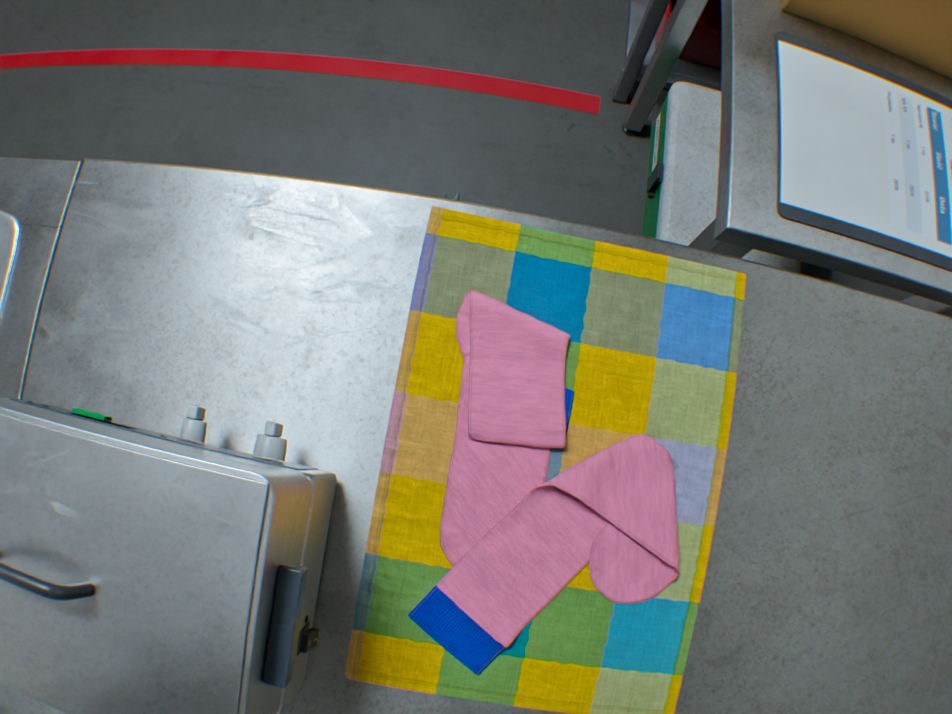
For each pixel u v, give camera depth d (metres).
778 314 0.616
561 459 0.599
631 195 1.567
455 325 0.613
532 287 0.617
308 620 0.541
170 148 1.583
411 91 1.599
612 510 0.585
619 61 1.613
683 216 1.178
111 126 1.593
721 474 0.597
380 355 0.611
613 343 0.611
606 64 1.611
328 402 0.606
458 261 0.620
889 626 0.578
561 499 0.593
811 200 0.627
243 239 0.624
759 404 0.606
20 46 1.636
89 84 1.611
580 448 0.600
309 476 0.495
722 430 0.602
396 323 0.614
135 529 0.377
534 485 0.594
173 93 1.603
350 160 1.576
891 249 0.623
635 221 1.559
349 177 1.571
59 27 1.640
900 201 0.629
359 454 0.600
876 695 0.569
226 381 0.607
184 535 0.377
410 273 0.620
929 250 0.623
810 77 0.646
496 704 0.573
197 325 0.614
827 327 0.615
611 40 1.621
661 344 0.612
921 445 0.601
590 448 0.600
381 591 0.585
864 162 0.634
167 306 0.616
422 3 1.633
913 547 0.588
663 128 1.254
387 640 0.579
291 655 0.411
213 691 0.366
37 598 0.371
